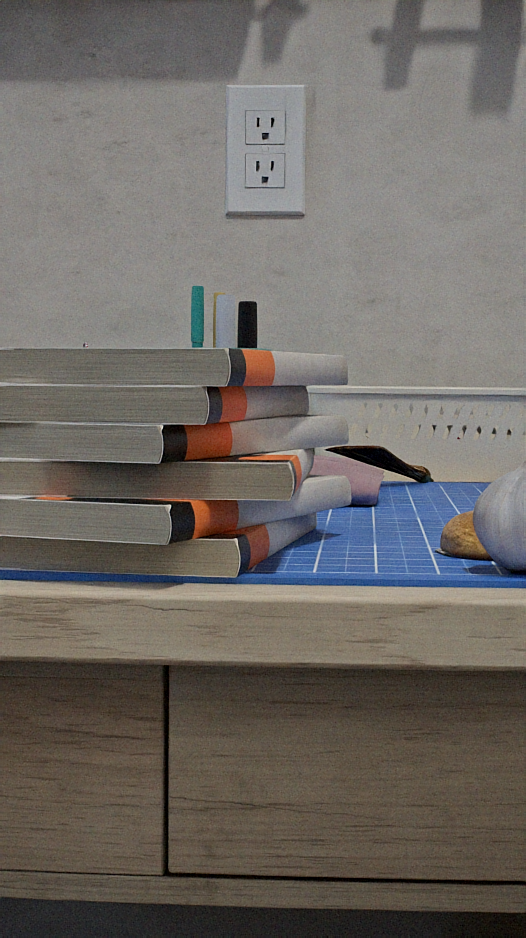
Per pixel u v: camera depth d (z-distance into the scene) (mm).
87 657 605
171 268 1393
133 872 643
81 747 641
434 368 1383
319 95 1377
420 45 1369
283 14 1375
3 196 1400
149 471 635
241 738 634
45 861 645
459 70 1368
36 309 1403
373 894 637
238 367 628
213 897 641
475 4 1363
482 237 1374
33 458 639
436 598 597
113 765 641
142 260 1395
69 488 638
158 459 617
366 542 767
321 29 1373
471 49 1366
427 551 729
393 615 597
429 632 596
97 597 604
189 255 1392
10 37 1391
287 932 1419
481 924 1408
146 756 639
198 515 626
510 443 1240
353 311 1385
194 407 623
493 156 1370
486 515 638
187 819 638
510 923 1406
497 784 629
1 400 641
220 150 1385
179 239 1392
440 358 1383
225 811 637
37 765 643
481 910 634
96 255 1397
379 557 703
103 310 1399
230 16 1378
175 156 1388
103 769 641
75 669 639
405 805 632
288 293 1388
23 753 643
